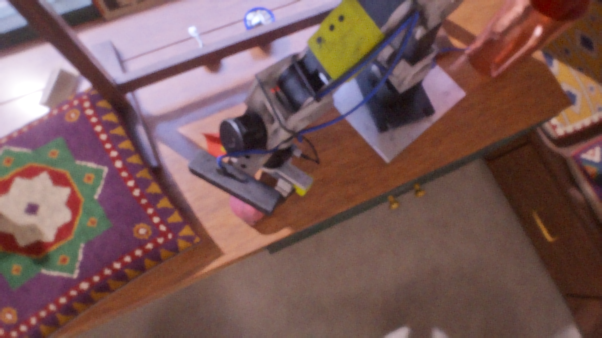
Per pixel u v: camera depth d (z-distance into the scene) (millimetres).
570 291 1143
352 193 707
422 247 1266
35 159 570
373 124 733
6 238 542
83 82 726
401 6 374
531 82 792
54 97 713
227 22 779
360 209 881
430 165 731
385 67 622
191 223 673
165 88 734
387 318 1202
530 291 1253
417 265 1250
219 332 1159
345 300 1207
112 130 615
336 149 726
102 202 563
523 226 1228
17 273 542
